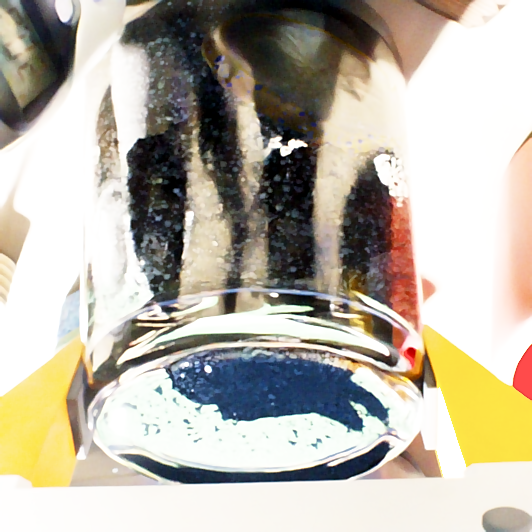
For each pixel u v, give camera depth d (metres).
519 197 0.327
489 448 0.188
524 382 0.319
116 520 0.151
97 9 0.270
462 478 0.158
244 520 0.150
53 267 0.388
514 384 0.305
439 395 0.213
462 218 0.376
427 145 0.352
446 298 0.405
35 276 0.391
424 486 0.157
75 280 0.393
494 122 0.346
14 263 0.386
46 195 0.364
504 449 0.187
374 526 0.147
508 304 0.296
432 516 0.149
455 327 0.417
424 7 0.315
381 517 0.149
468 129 0.348
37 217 0.371
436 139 0.351
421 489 0.156
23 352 0.421
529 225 0.309
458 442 0.190
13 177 0.358
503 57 0.328
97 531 0.149
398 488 0.156
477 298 0.405
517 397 0.206
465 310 0.410
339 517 0.150
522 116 0.345
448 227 0.379
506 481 0.157
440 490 0.155
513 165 0.349
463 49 0.326
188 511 0.153
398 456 0.444
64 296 0.399
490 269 0.394
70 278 0.392
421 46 0.325
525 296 0.288
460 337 0.421
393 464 0.438
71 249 0.382
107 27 0.278
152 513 0.153
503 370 0.292
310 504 0.153
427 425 0.217
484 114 0.344
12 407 0.210
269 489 0.157
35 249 0.382
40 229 0.375
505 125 0.347
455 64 0.330
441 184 0.364
